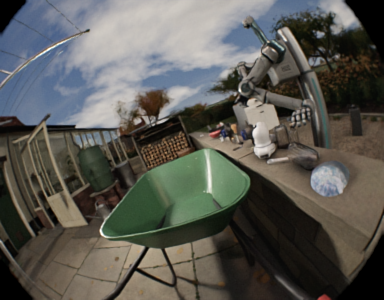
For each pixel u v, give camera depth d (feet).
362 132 1.705
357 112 1.663
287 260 1.112
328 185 0.540
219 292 1.245
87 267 2.192
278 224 1.375
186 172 3.463
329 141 1.679
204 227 1.238
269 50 1.501
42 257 1.986
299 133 5.310
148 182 3.367
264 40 1.932
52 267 1.653
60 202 5.016
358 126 1.756
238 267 1.645
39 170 7.128
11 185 3.460
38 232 4.267
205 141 5.256
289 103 1.624
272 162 1.408
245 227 2.591
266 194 1.609
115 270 2.185
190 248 2.612
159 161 12.881
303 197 0.722
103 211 5.354
